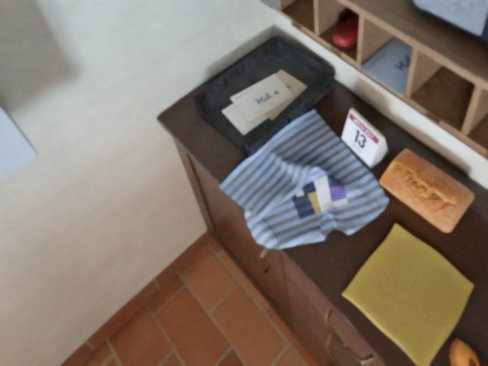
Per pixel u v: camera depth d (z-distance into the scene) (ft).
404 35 2.940
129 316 6.257
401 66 3.507
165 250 6.151
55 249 4.729
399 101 4.452
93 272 5.319
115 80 4.229
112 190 4.897
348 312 3.541
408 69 3.485
